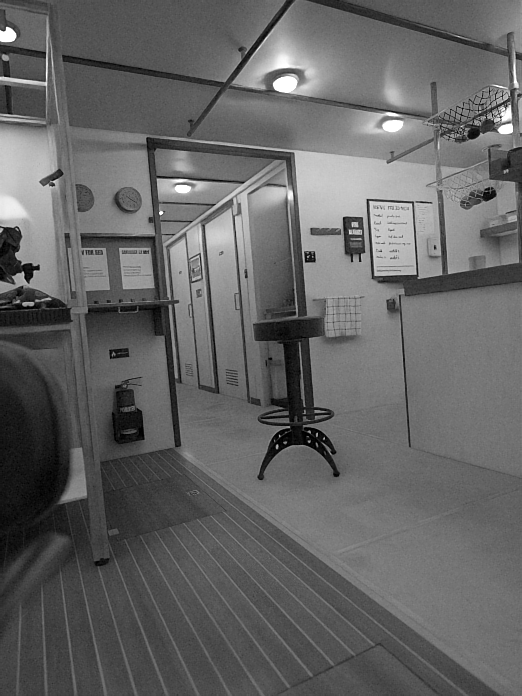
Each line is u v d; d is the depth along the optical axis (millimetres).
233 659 1071
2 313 1393
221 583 1392
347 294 3681
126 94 2451
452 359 2297
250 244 4188
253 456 2700
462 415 2276
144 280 2952
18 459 550
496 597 1217
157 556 1593
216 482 2301
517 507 1740
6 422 574
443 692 930
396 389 3918
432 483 2051
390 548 1516
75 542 1755
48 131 2228
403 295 2554
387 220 3839
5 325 1395
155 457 2853
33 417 530
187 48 2094
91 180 2817
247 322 4407
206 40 2047
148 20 1884
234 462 2612
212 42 2065
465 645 1054
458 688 937
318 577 1381
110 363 2875
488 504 1788
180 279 6250
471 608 1181
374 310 3805
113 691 1004
